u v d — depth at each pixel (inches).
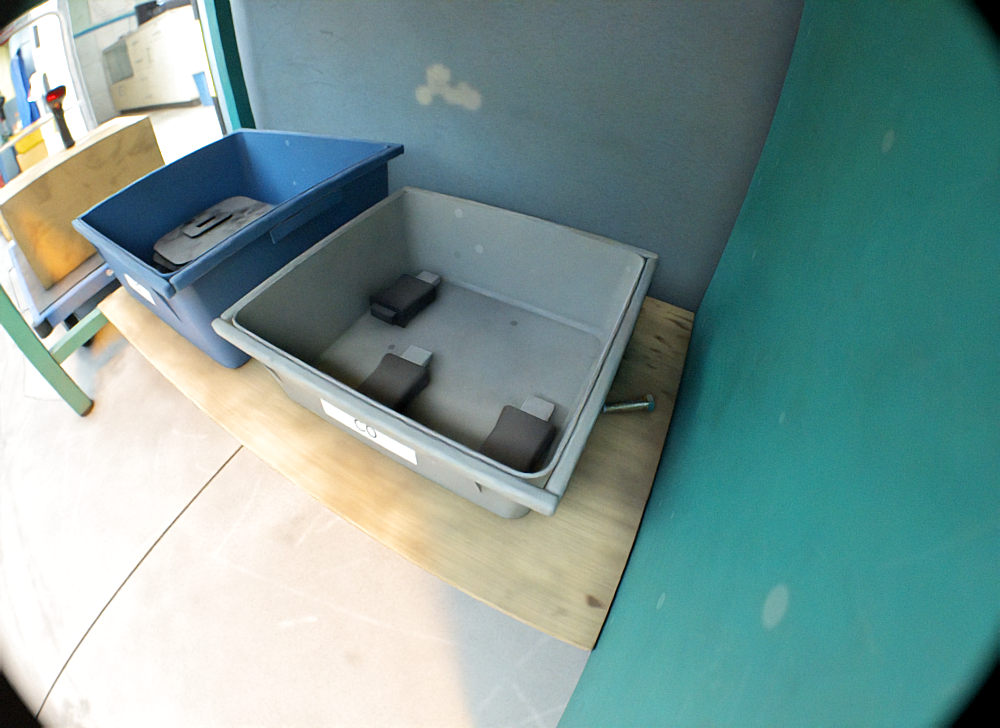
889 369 3.37
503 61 18.95
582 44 16.66
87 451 21.08
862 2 4.80
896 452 2.82
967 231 2.30
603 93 17.93
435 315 21.42
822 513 3.73
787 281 7.99
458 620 17.06
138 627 14.25
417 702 14.25
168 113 105.06
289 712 13.14
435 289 21.77
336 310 19.16
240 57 25.84
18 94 54.34
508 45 18.21
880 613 2.08
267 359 12.52
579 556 13.23
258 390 17.76
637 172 19.94
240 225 24.42
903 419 2.87
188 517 19.25
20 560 14.16
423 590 18.00
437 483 14.75
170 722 11.21
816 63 8.38
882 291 3.90
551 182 22.76
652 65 15.90
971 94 1.99
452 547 13.38
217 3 20.33
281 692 13.75
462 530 13.84
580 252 18.65
